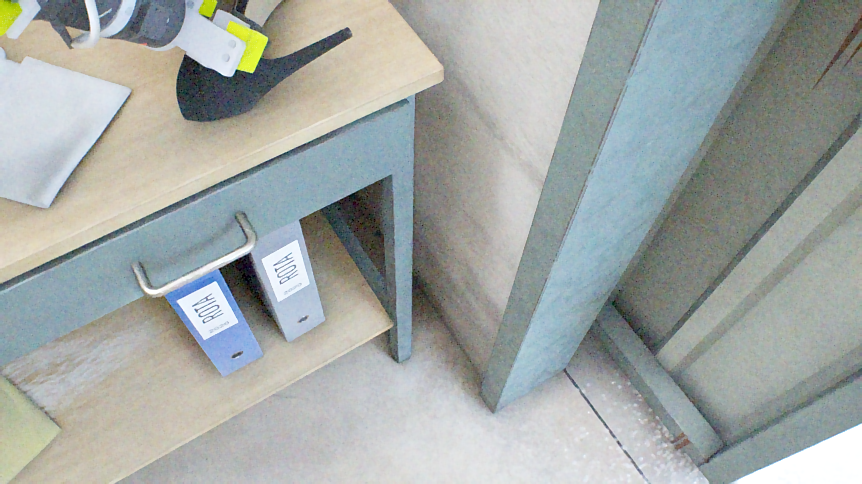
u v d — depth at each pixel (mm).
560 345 1122
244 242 665
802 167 804
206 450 1224
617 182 656
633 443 1262
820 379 922
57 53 625
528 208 789
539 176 729
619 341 1286
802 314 916
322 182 661
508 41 655
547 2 572
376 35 652
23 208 540
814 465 1254
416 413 1274
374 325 1161
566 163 626
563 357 1224
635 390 1313
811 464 1255
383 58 637
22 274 537
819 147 770
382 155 683
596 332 1327
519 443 1254
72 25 435
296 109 602
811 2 695
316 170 640
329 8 668
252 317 1158
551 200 684
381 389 1294
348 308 1174
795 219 821
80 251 550
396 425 1261
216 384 1098
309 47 590
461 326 1264
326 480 1207
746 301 983
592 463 1241
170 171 564
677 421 1213
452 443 1249
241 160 576
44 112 583
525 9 605
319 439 1242
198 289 863
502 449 1247
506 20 641
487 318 1108
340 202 1501
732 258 990
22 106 586
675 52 504
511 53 661
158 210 566
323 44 593
